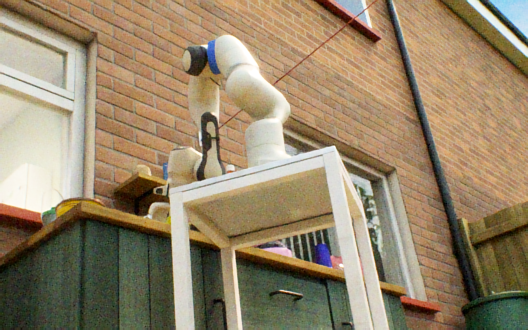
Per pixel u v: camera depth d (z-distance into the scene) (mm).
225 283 1846
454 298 4266
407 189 4454
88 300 1567
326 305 2268
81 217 1673
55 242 1731
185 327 1446
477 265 4522
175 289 1496
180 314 1464
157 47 3091
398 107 4970
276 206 1761
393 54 5384
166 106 2951
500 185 5964
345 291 2392
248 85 1795
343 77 4474
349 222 1435
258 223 1848
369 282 1715
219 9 3658
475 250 4611
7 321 1799
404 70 5412
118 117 2689
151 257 1773
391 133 4663
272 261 2133
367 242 1766
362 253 1757
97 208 1680
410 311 3770
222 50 1994
